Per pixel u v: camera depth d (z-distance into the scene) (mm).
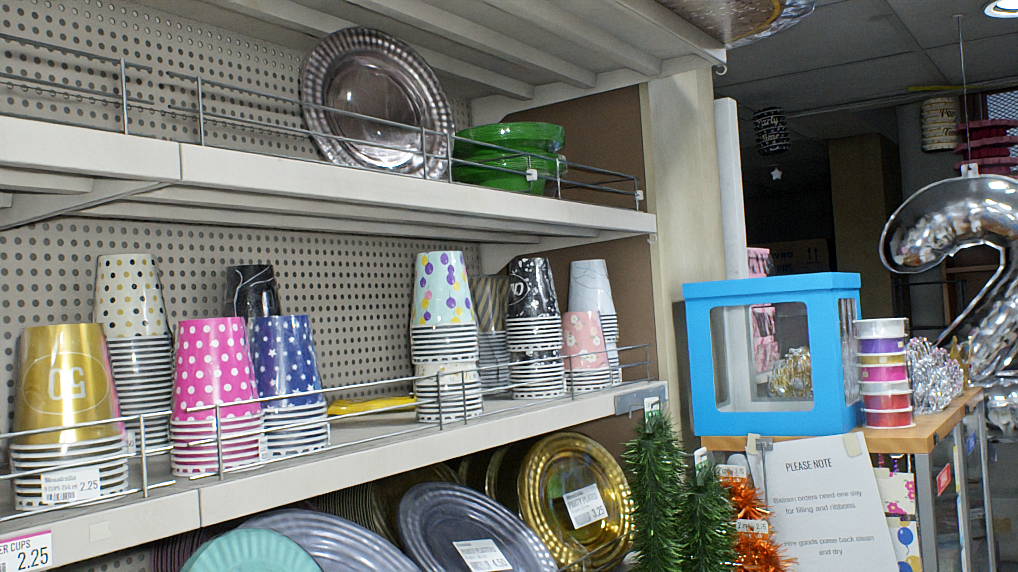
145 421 1036
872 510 1523
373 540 1245
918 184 4175
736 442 1639
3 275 1025
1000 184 2243
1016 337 2231
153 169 769
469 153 1460
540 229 1519
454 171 1448
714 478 1497
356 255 1518
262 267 1233
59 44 1101
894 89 3128
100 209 982
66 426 711
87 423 725
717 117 1997
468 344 1202
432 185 1095
